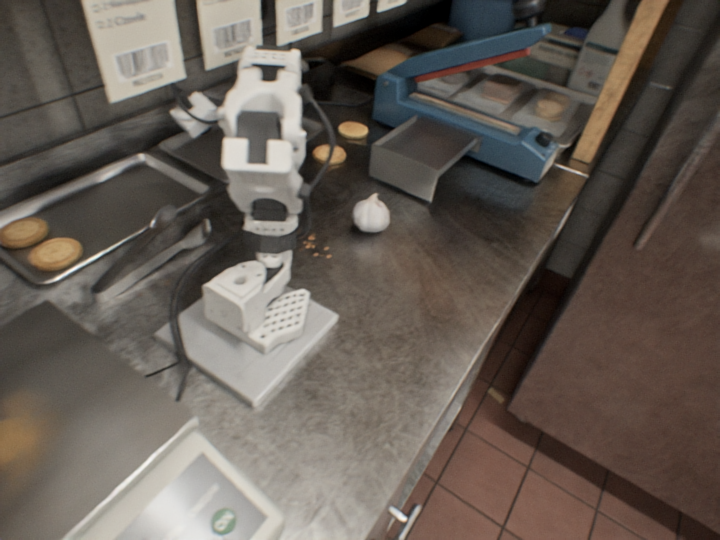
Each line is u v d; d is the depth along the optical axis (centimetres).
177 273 57.4
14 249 57.7
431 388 48.6
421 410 46.6
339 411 45.8
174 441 34.9
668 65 130.2
